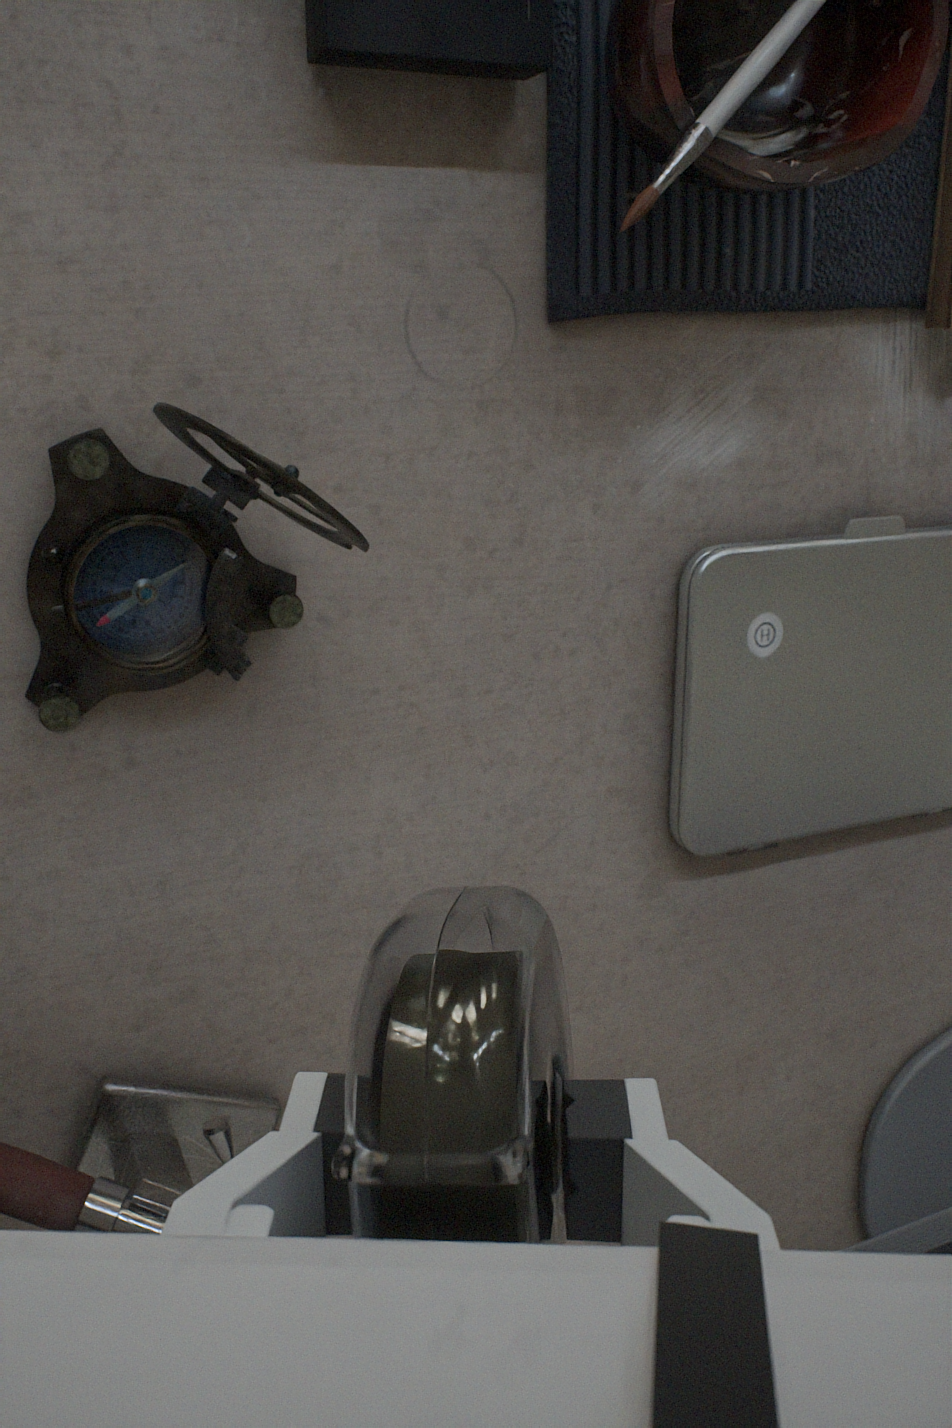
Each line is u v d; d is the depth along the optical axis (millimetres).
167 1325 128
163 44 365
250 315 395
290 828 444
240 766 430
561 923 504
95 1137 430
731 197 451
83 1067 434
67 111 359
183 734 419
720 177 390
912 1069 605
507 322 431
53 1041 427
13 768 399
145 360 385
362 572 432
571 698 480
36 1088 428
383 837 461
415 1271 135
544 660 471
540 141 420
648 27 363
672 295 449
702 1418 109
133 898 426
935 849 584
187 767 423
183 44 368
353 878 460
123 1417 118
